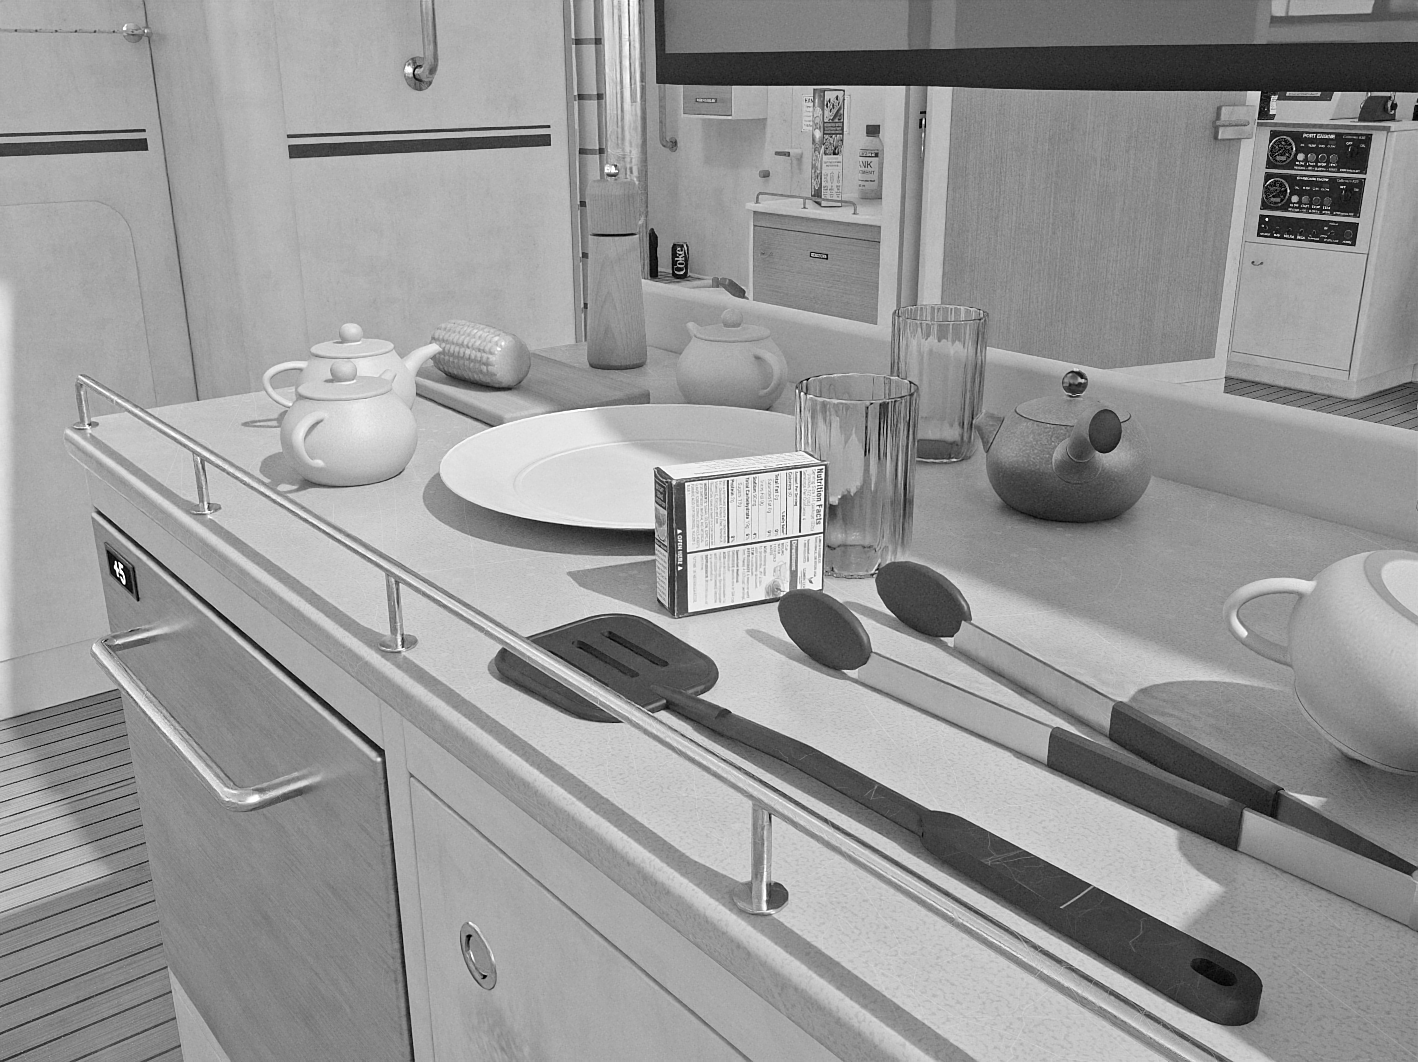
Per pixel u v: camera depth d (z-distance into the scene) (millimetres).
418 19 2252
